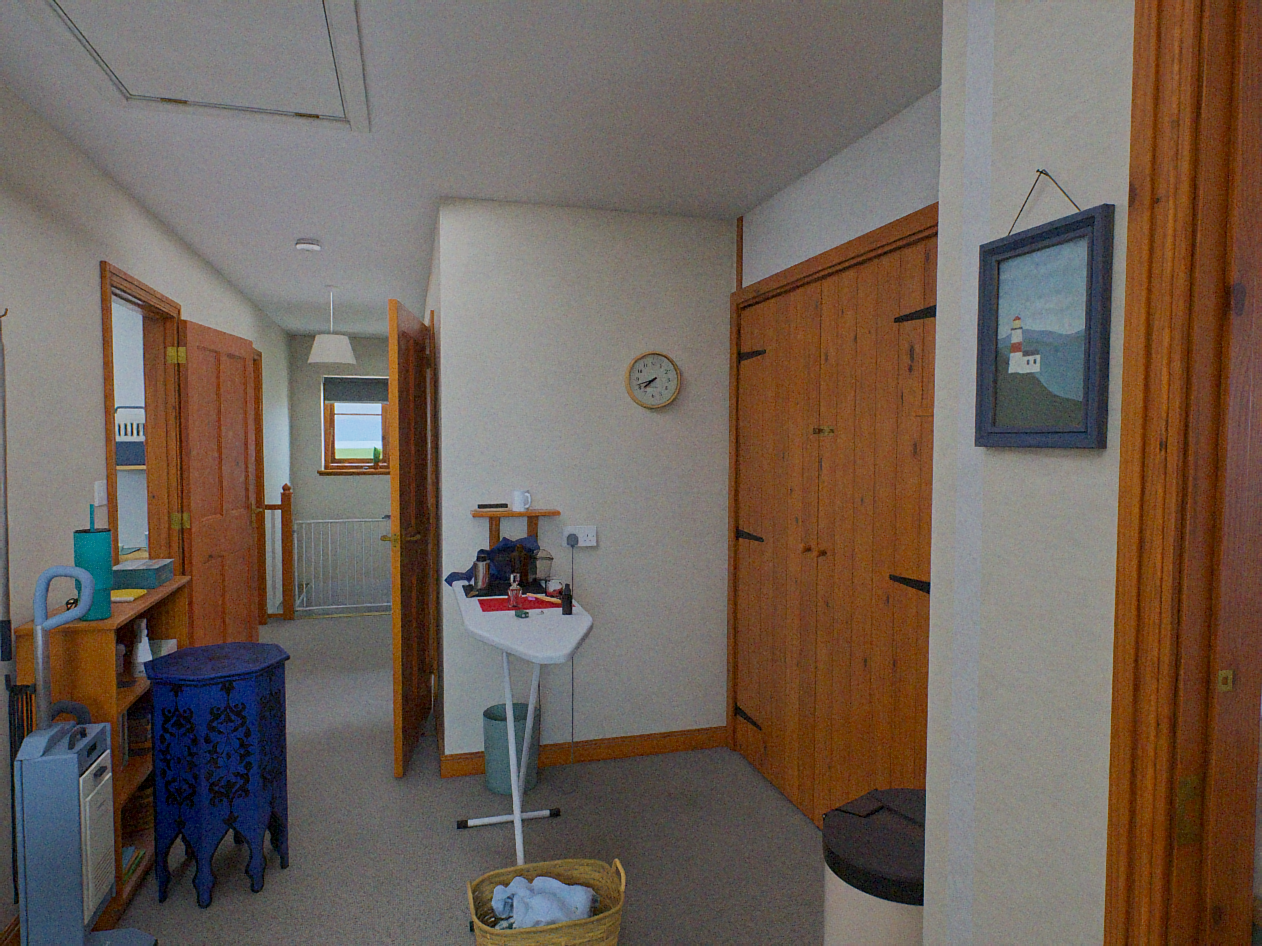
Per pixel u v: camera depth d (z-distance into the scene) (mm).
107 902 2090
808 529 2929
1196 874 917
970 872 1240
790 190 3054
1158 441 908
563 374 3389
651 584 3544
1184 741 902
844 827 1901
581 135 2567
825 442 2803
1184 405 886
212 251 4190
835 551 2745
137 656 2612
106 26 1897
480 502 3318
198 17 1854
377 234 3828
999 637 1174
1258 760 944
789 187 3061
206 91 2253
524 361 3340
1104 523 995
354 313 6273
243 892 2480
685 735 3612
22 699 1927
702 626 3622
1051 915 1084
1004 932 1170
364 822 2933
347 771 3380
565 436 3404
